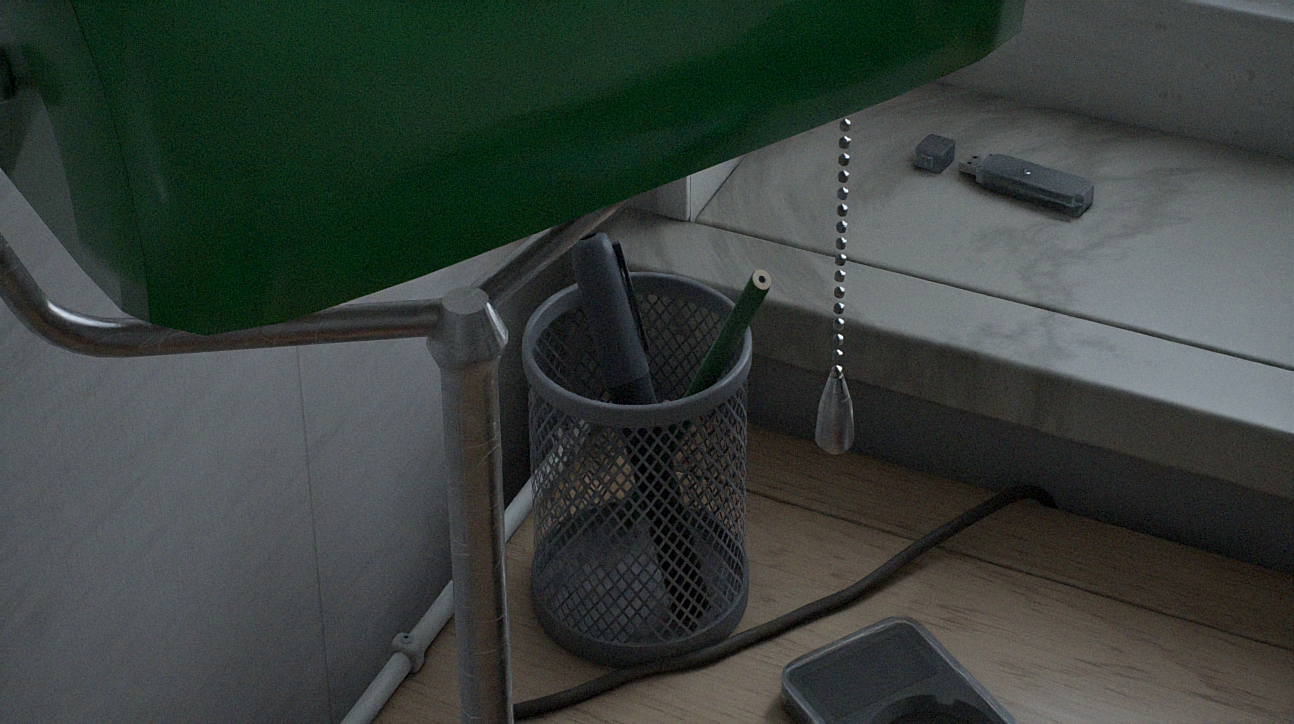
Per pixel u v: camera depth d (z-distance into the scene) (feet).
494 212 1.494
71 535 2.237
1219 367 2.791
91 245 1.430
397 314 1.891
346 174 1.421
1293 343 2.831
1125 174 3.168
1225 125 3.230
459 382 1.918
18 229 2.073
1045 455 2.997
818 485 2.983
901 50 1.654
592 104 1.509
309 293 1.438
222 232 1.395
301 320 1.855
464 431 1.940
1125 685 2.672
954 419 3.035
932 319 2.881
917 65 1.673
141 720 2.417
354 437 2.737
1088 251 3.007
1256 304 2.902
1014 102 3.338
